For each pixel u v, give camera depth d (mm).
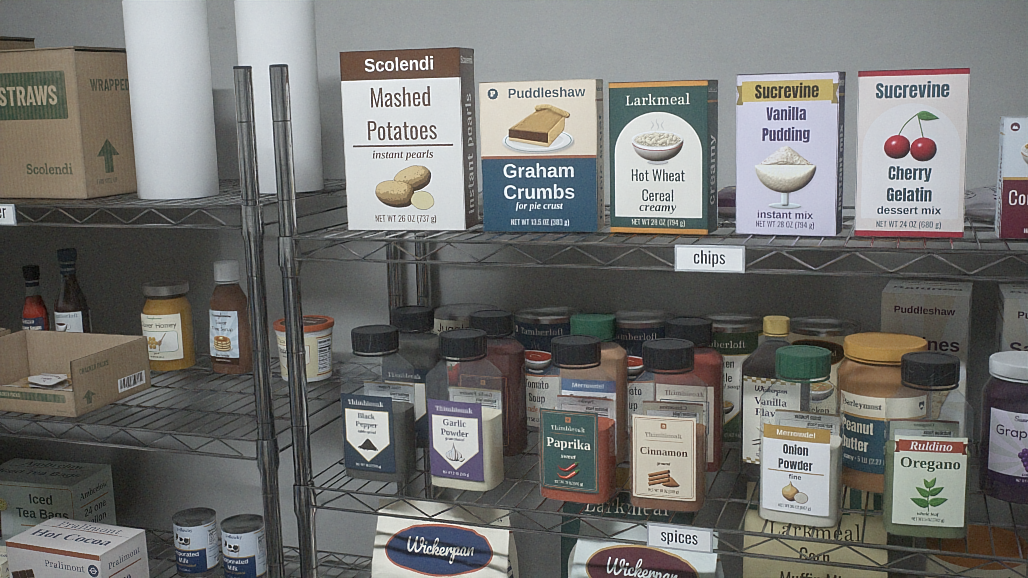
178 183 1602
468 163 1486
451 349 1458
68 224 1588
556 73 1794
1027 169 1244
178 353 1925
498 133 1429
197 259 2086
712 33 1702
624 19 1743
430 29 1854
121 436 2217
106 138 1678
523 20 1798
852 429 1433
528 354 1726
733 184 1730
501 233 1487
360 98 1482
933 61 1604
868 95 1289
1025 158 1243
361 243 1964
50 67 1631
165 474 2196
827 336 1567
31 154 1673
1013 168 1249
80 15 2083
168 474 2194
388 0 1870
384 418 1504
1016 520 1671
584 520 1506
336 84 1929
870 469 1424
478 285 1903
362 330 1521
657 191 1381
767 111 1330
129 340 1824
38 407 1684
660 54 1734
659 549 1458
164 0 1558
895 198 1297
